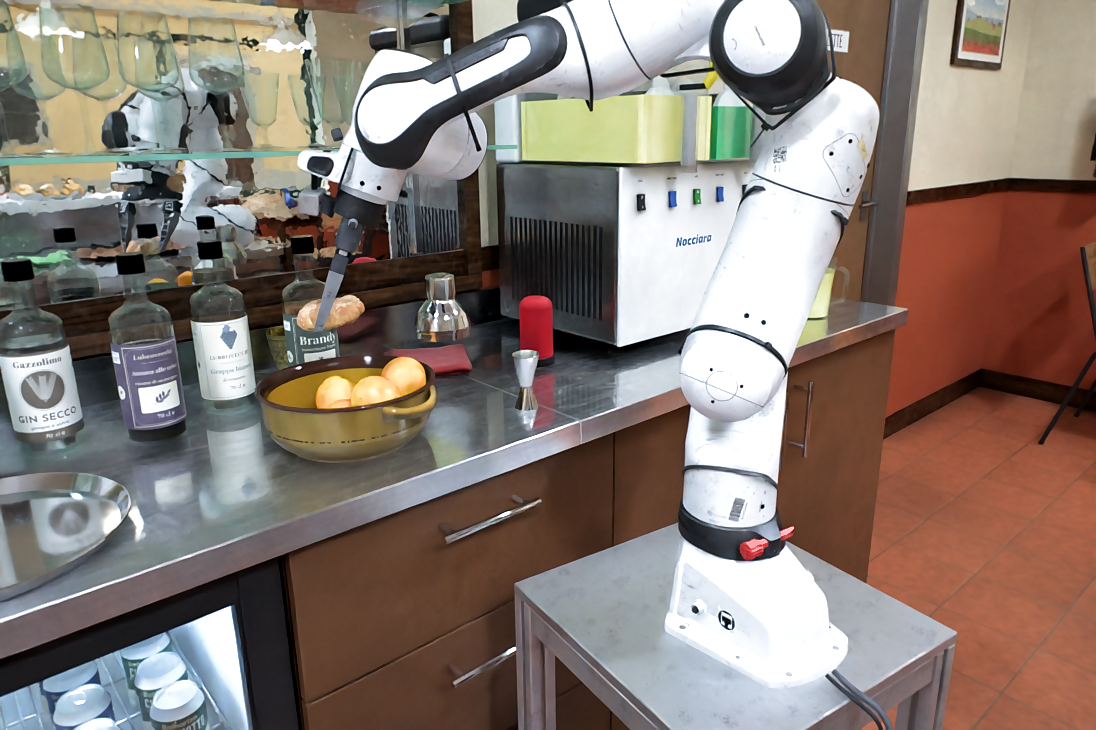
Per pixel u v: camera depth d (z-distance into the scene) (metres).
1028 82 3.625
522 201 1.602
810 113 0.744
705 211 1.556
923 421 3.585
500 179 1.643
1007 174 3.741
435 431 1.136
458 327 1.121
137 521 0.883
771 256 0.783
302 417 0.983
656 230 1.469
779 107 0.753
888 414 3.383
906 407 3.482
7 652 0.715
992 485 2.938
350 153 0.936
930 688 0.914
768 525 0.888
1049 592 2.262
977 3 3.111
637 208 1.418
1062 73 3.517
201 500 0.932
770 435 0.888
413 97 0.814
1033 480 2.975
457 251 1.688
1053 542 2.532
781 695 0.817
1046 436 3.289
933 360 3.595
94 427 1.173
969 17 3.088
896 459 3.180
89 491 0.952
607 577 1.038
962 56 3.117
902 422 3.482
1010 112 3.612
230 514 0.896
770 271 0.784
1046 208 3.668
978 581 2.322
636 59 0.795
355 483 0.970
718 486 0.873
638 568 1.058
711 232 1.583
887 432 3.395
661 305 1.524
